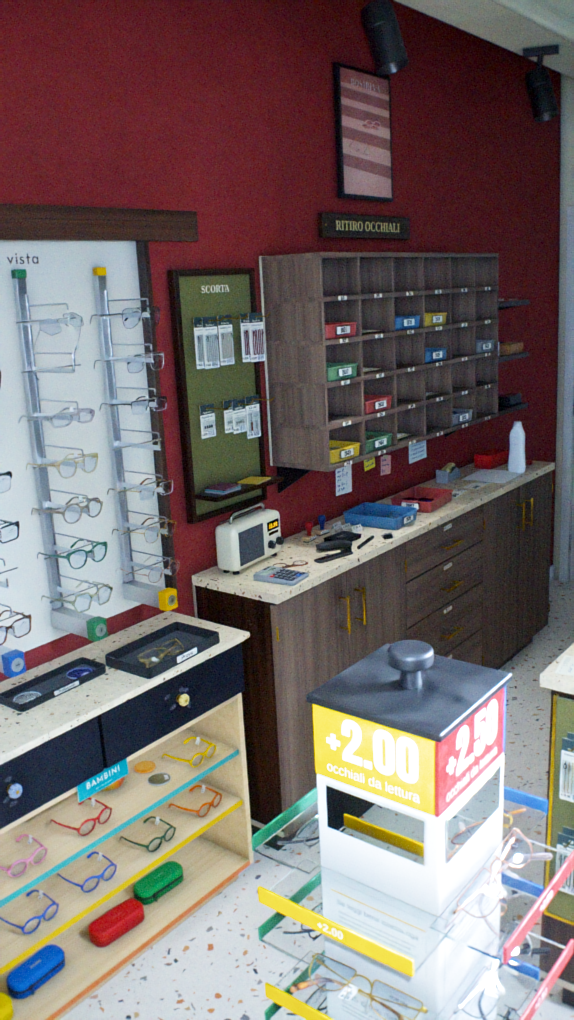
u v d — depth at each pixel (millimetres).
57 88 2151
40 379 2199
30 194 2130
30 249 2129
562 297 4821
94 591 2420
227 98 2626
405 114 3407
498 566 3770
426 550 3239
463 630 3569
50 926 2100
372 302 3080
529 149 4332
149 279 2404
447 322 3379
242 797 2611
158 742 2285
